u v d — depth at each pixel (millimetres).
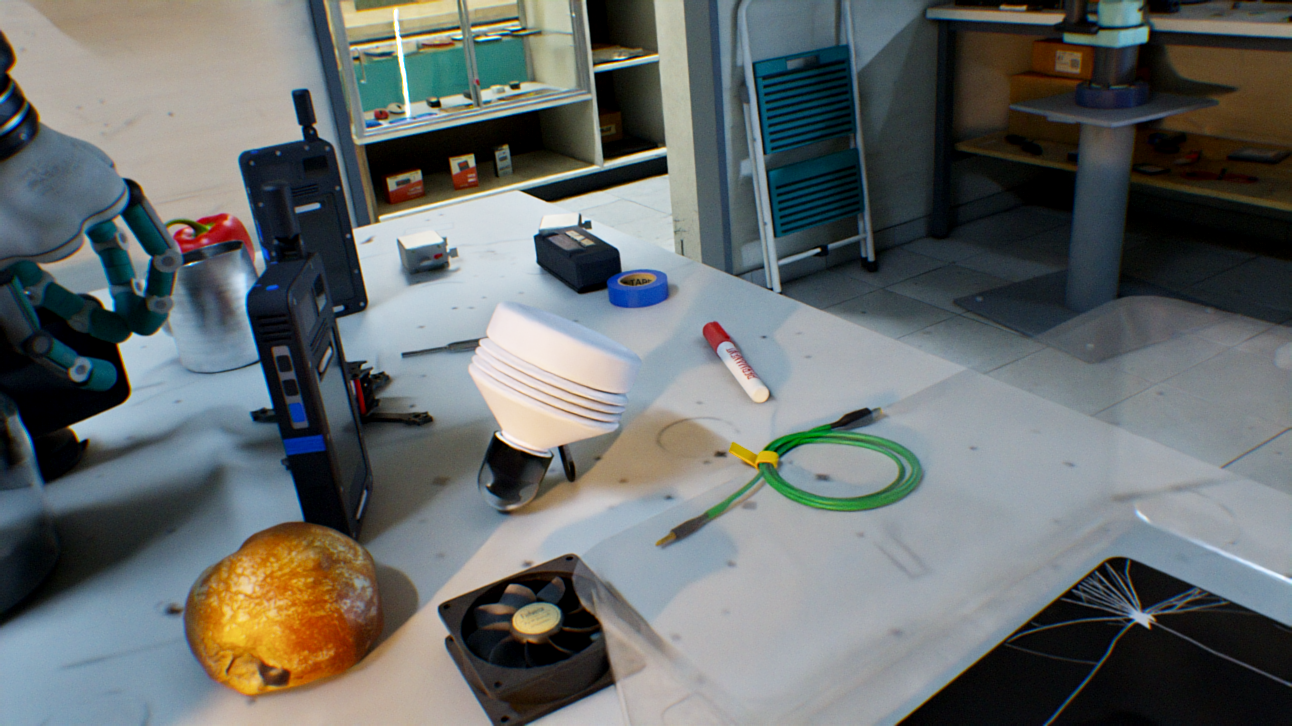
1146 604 501
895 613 529
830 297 3078
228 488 710
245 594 505
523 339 595
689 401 769
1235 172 2845
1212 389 2356
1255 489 601
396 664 527
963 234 3494
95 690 529
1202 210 3333
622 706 485
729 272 3092
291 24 2222
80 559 644
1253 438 2150
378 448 744
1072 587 518
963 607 529
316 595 509
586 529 625
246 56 2194
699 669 504
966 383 756
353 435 659
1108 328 2675
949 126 3318
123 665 545
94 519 688
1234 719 431
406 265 1105
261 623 501
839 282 3185
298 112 926
